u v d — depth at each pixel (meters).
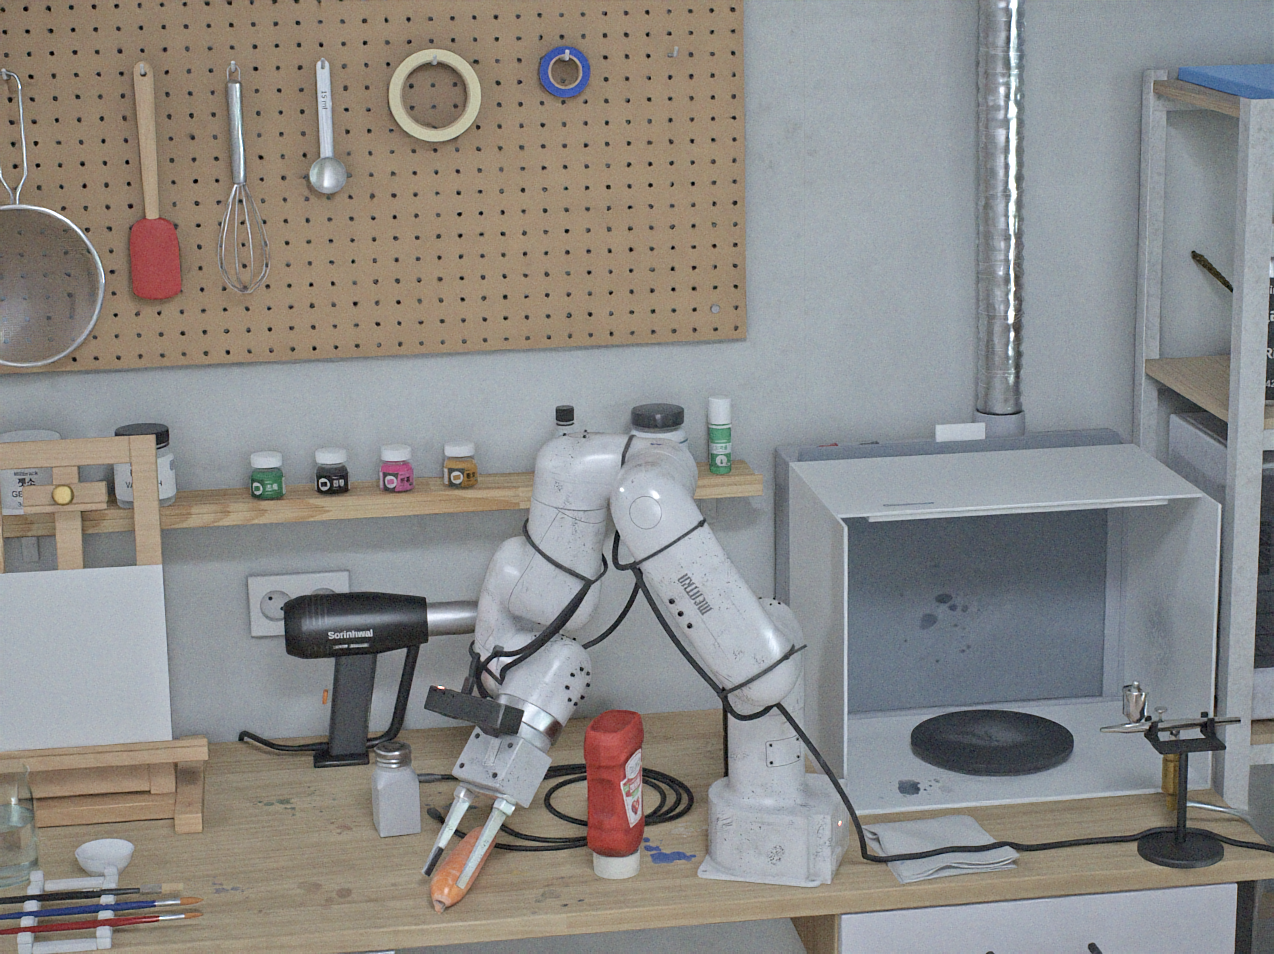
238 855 2.766
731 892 2.647
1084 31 3.086
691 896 2.639
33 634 2.854
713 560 2.518
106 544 3.061
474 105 2.949
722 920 2.629
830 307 3.122
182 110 2.935
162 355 3.017
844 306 3.124
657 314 3.074
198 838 2.814
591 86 2.997
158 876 2.715
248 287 2.959
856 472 2.983
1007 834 2.782
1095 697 3.169
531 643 2.619
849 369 3.144
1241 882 2.735
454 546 3.125
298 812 2.883
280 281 2.998
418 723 3.173
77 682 2.862
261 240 2.931
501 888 2.668
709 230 3.059
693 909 2.621
